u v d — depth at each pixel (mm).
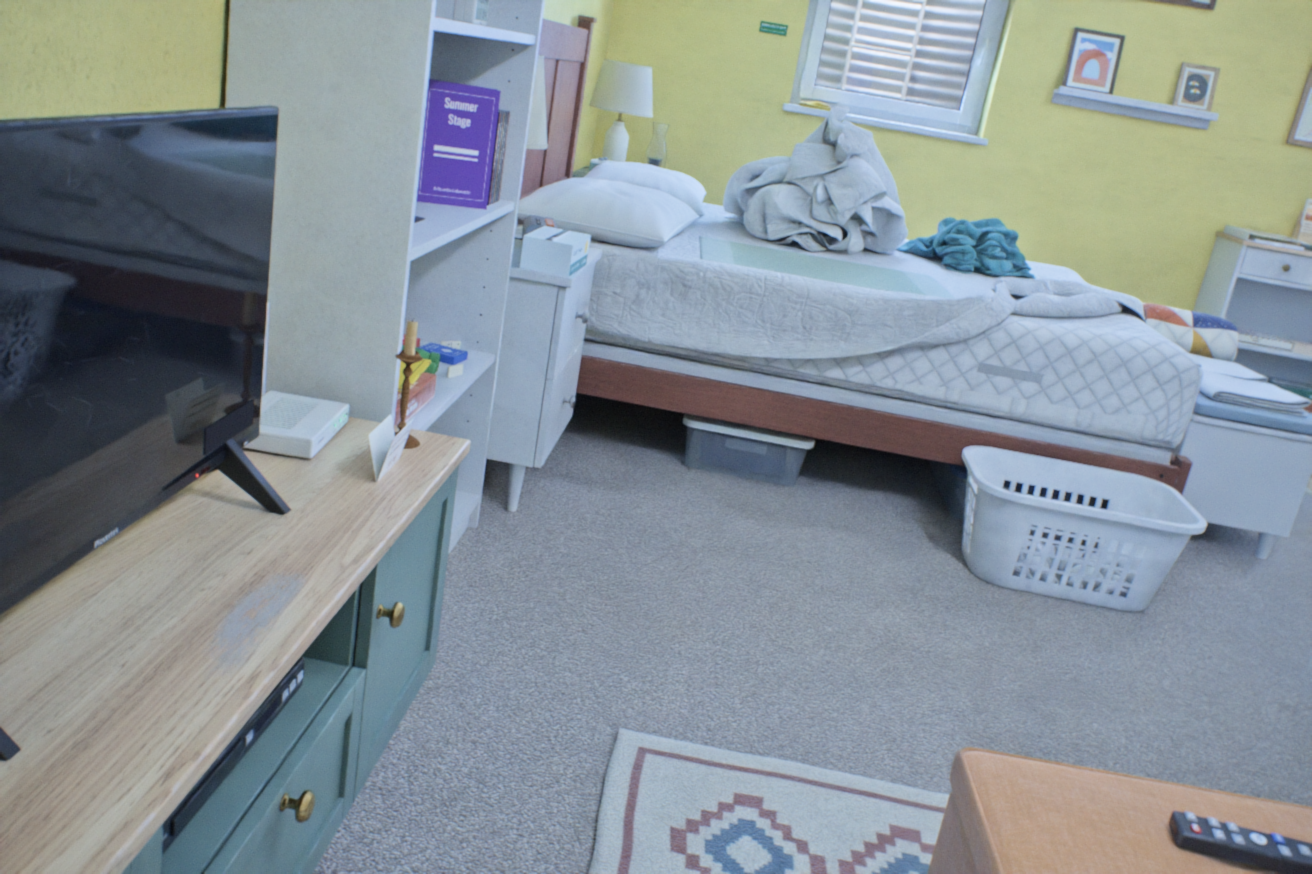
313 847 1386
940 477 3721
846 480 3535
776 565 2827
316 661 1458
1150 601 2936
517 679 2129
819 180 3821
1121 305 3633
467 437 2672
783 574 2783
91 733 957
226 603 1194
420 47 1661
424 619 1792
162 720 989
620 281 3203
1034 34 5222
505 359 2721
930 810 1936
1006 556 2892
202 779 1141
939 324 3146
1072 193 5410
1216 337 3956
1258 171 5296
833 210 3810
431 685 2061
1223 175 5317
